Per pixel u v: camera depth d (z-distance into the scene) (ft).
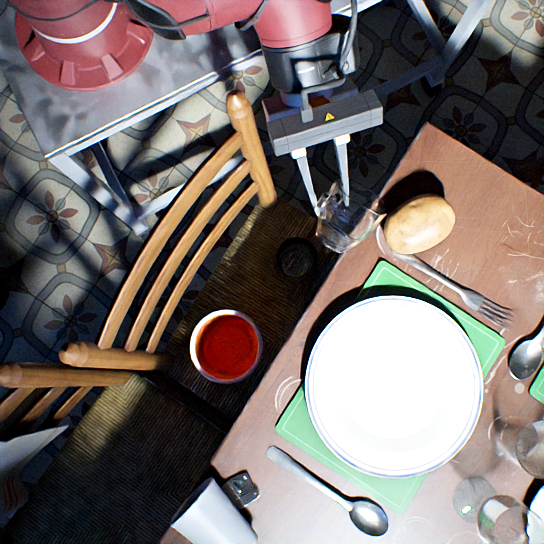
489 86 5.787
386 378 3.009
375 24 5.843
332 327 2.980
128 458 4.034
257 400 3.031
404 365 3.015
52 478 4.013
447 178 3.145
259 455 3.004
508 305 3.080
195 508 2.727
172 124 5.742
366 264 3.100
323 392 2.961
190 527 2.734
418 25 5.842
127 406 4.061
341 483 2.991
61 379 3.031
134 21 3.194
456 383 2.974
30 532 3.979
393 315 3.000
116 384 3.909
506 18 5.851
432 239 2.925
